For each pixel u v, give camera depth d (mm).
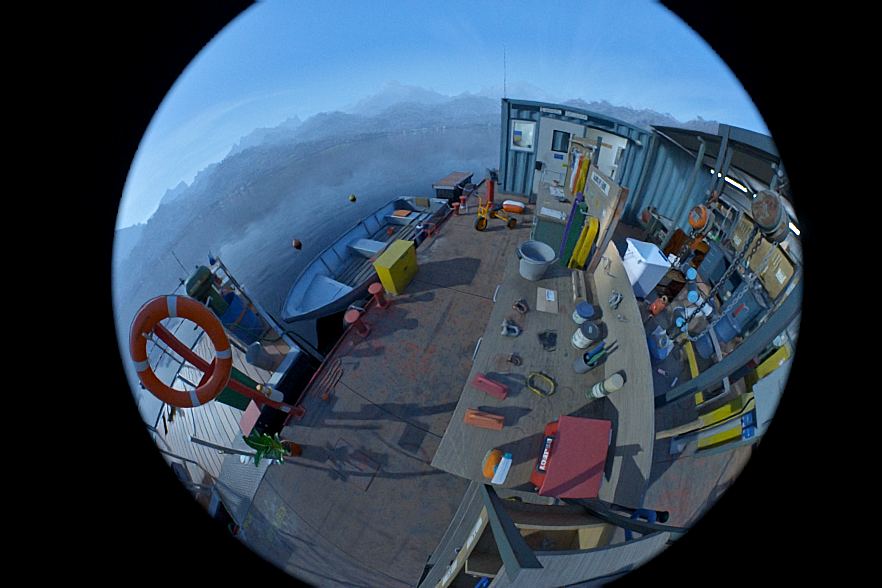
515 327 904
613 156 4184
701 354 1026
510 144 3656
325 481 746
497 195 4513
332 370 1534
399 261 2070
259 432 950
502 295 1079
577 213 1371
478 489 578
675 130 1272
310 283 2848
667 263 816
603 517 168
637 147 2397
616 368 604
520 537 131
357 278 3254
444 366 1612
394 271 2024
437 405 1355
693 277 543
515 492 544
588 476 296
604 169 4626
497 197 4408
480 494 556
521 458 488
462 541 337
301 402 1241
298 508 445
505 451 517
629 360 535
